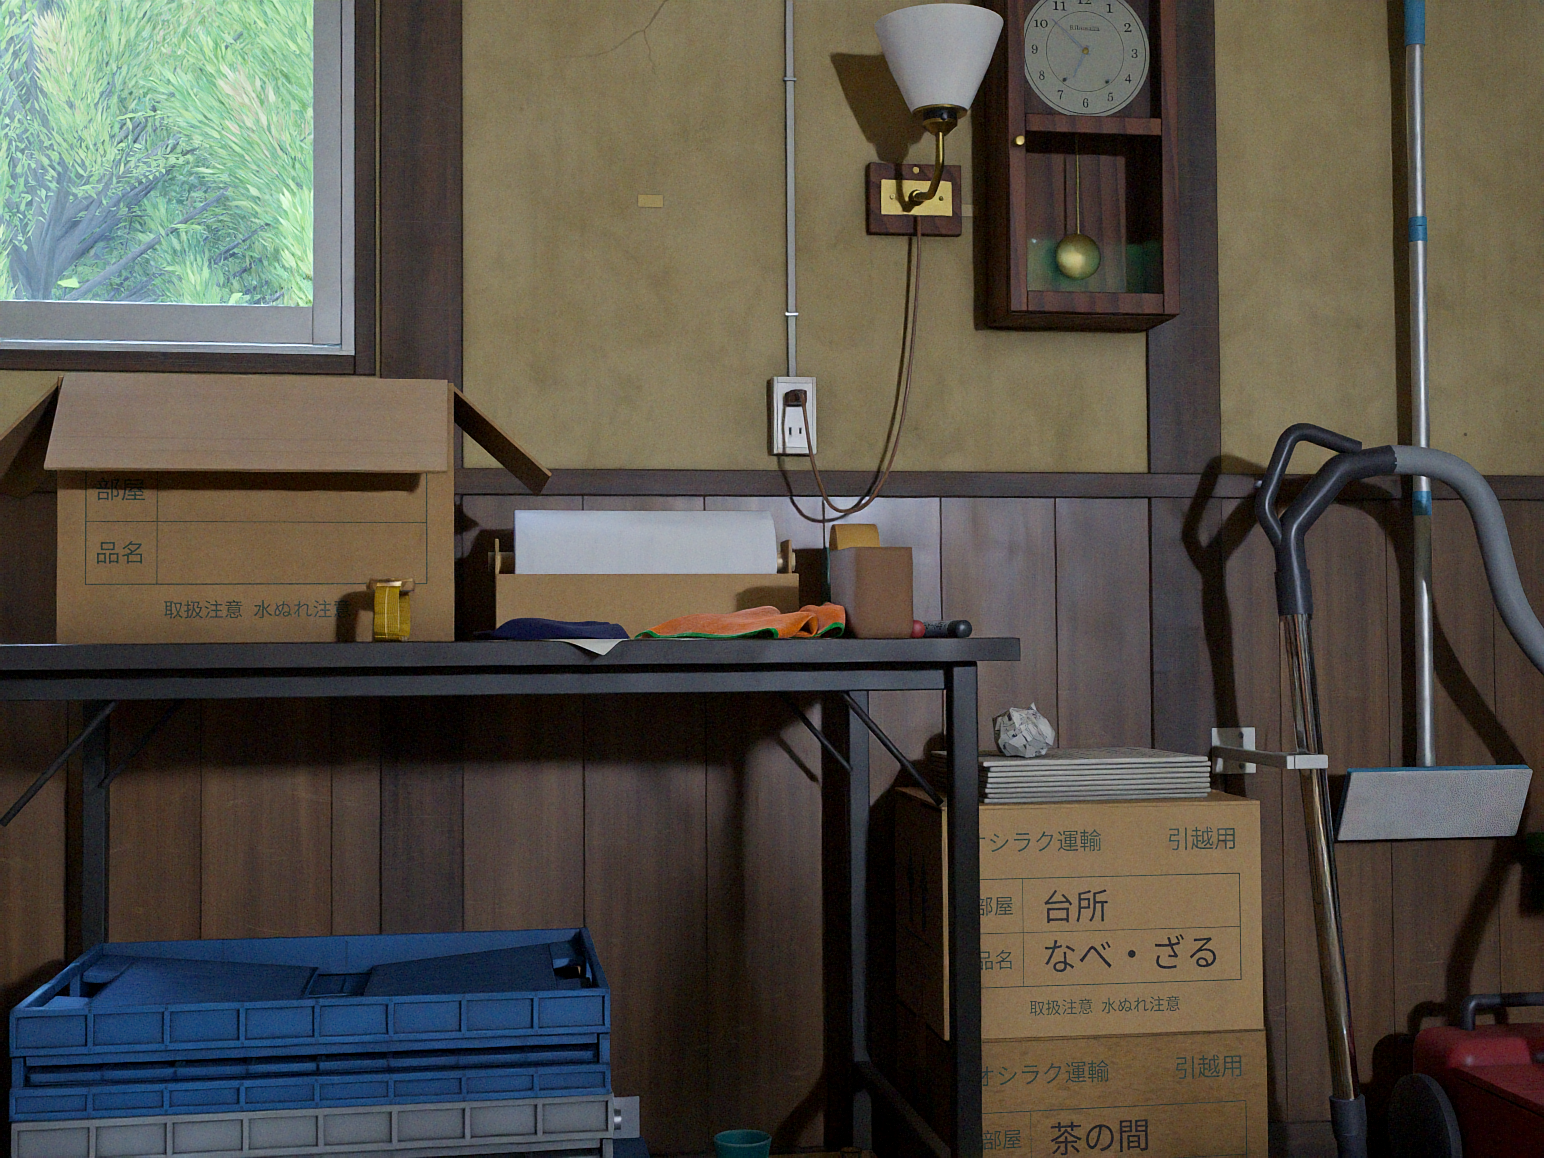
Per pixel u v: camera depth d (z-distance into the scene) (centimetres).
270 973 203.8
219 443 177.2
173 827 229.3
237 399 181.9
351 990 202.9
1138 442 250.6
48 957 226.5
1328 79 256.7
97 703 219.5
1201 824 216.6
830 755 242.6
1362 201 256.9
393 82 236.0
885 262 245.9
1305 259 255.3
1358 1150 228.2
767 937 240.5
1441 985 254.9
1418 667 251.0
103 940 218.8
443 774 234.1
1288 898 251.9
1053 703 247.5
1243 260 253.8
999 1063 212.5
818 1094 240.8
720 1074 238.9
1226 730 250.6
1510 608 234.1
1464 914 255.8
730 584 219.4
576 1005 178.4
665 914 238.5
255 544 184.0
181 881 229.2
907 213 244.5
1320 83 256.5
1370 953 253.5
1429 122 258.9
